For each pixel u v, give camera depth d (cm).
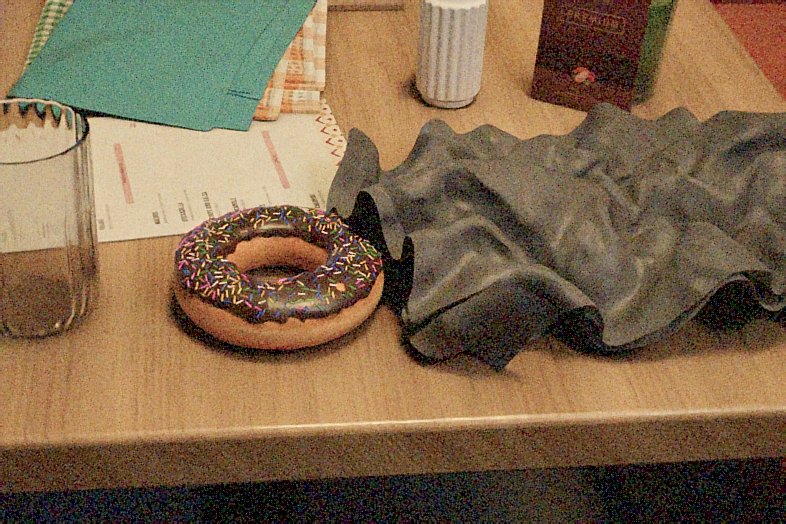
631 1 87.2
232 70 90.9
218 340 70.5
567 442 67.4
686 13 105.1
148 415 65.7
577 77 90.9
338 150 86.2
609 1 87.8
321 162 84.9
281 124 88.6
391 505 170.2
